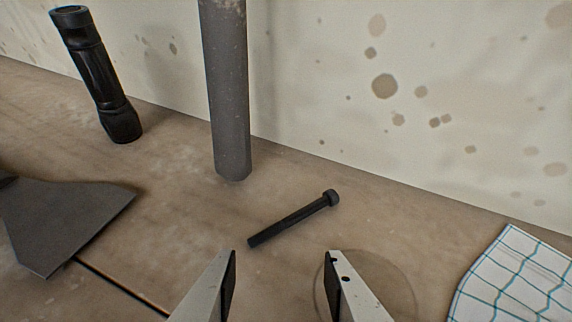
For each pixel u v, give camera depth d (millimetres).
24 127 311
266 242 208
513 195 211
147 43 288
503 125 186
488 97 180
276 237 211
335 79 219
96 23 304
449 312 171
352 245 206
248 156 226
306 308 175
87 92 365
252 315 172
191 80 291
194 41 259
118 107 268
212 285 126
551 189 197
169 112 331
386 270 192
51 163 270
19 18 364
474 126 194
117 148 285
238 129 206
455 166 218
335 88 223
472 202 230
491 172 208
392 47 187
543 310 171
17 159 274
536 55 157
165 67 297
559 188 194
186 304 114
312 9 195
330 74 218
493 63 168
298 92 241
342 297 127
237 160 221
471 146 203
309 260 198
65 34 220
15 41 404
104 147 286
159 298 180
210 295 119
